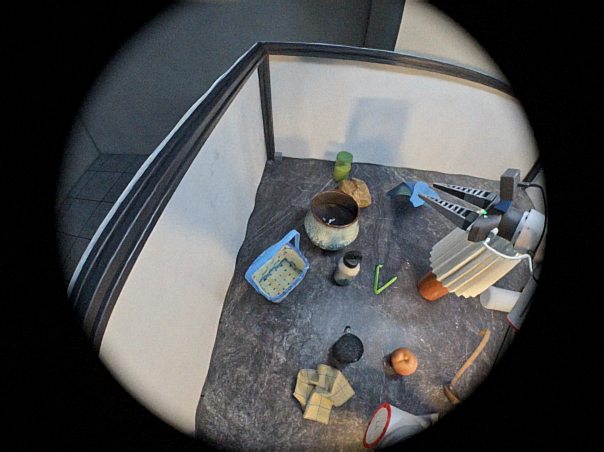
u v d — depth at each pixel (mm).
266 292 764
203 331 578
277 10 1339
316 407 559
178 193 426
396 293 781
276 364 633
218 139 578
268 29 1445
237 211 790
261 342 671
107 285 214
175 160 329
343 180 1053
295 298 763
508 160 1079
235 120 685
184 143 354
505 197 308
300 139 1151
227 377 604
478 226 325
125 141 2382
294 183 1119
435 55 795
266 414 548
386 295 776
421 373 616
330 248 798
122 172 2348
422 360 640
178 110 2030
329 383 600
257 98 913
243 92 736
